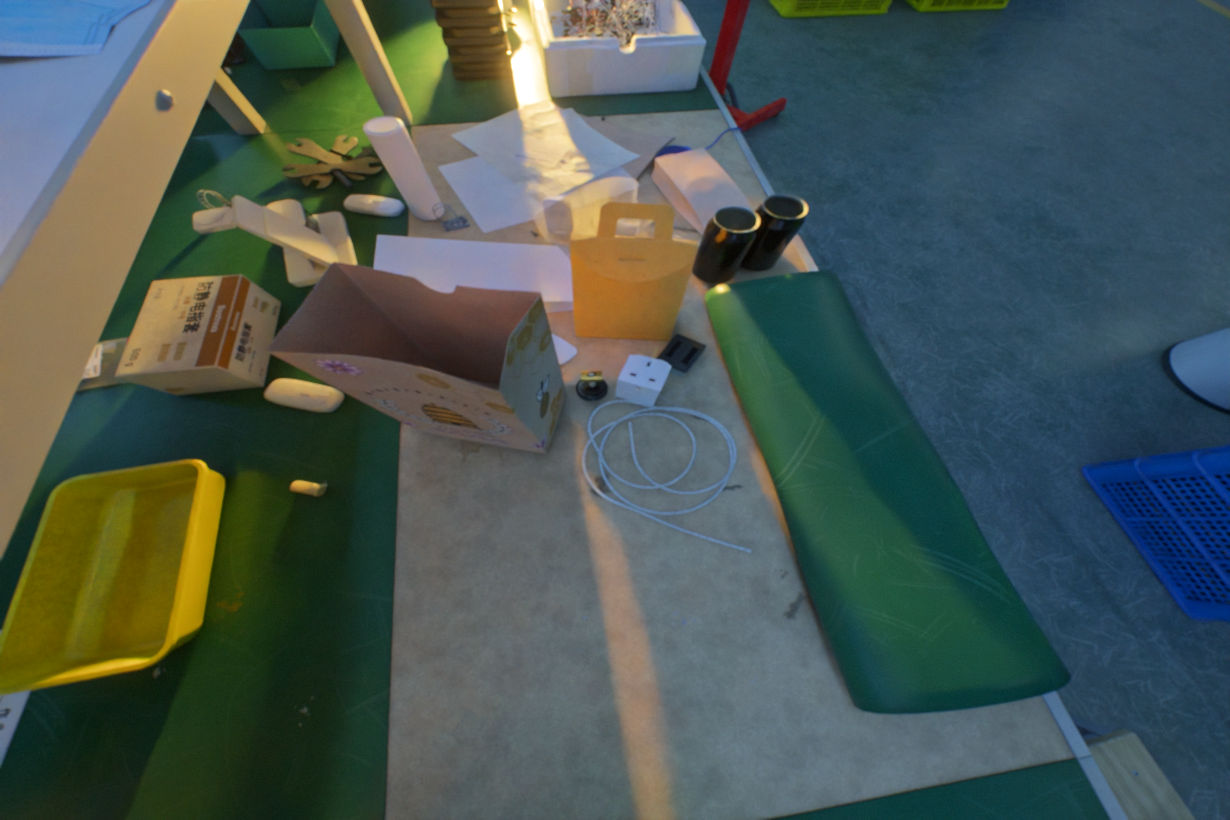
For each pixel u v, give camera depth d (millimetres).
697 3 2618
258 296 530
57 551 395
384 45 898
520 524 445
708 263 561
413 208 630
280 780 345
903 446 429
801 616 411
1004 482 1218
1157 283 1599
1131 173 1914
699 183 649
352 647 389
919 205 1777
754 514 456
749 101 2117
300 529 436
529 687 379
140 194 211
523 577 421
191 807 336
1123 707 972
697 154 676
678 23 822
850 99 2147
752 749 362
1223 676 1005
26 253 161
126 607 398
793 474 423
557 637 398
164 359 450
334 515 443
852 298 1529
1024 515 1174
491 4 727
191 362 449
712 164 669
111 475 416
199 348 457
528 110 789
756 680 386
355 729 361
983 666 334
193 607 383
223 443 477
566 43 739
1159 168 1936
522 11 985
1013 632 350
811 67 2287
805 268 627
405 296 327
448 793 345
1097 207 1797
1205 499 995
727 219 549
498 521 446
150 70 230
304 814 335
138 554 420
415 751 357
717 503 460
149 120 224
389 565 422
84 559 411
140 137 217
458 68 830
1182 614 1066
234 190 675
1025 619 362
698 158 673
